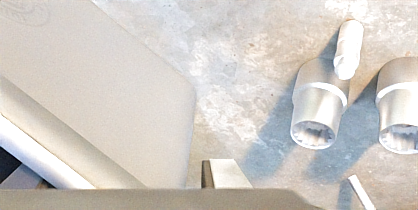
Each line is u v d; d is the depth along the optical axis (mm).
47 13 178
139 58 207
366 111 303
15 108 104
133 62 200
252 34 284
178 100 201
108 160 114
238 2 270
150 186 139
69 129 112
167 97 196
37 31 164
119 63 191
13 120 103
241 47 294
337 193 375
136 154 148
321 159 350
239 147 368
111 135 148
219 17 282
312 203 395
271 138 349
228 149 373
